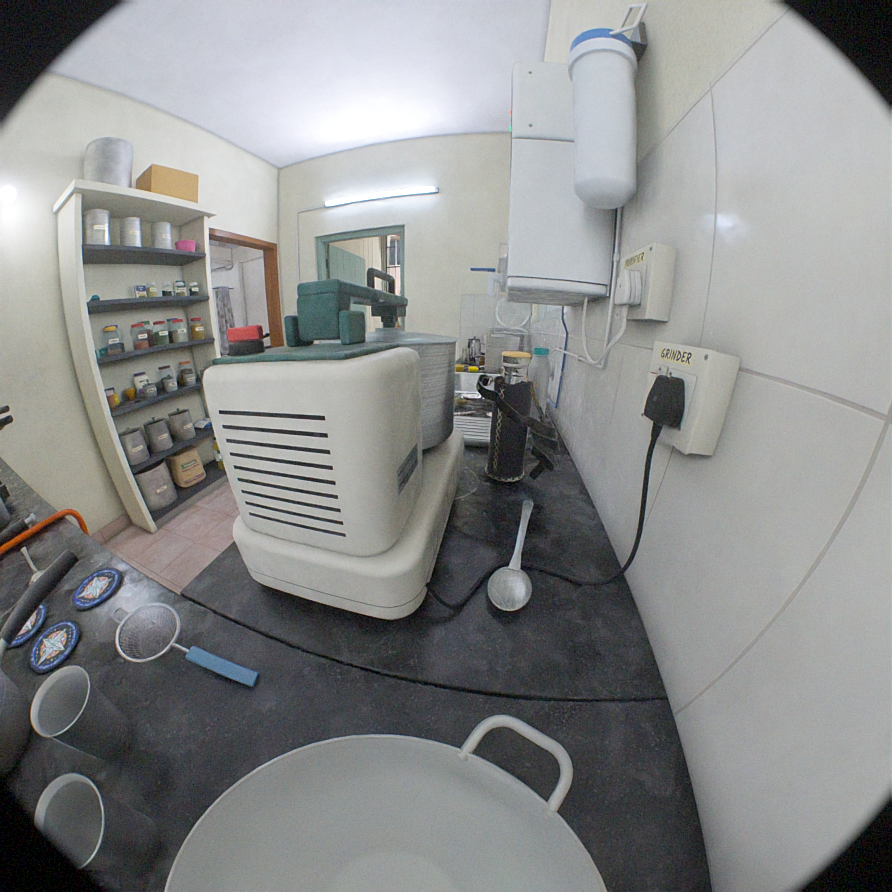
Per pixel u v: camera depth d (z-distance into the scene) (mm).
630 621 295
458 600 336
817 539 105
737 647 147
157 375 1608
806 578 107
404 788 139
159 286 1465
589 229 442
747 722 111
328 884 80
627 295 308
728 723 126
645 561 315
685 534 246
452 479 462
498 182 2069
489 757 178
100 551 315
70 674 111
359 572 261
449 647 278
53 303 789
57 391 920
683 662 202
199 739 152
